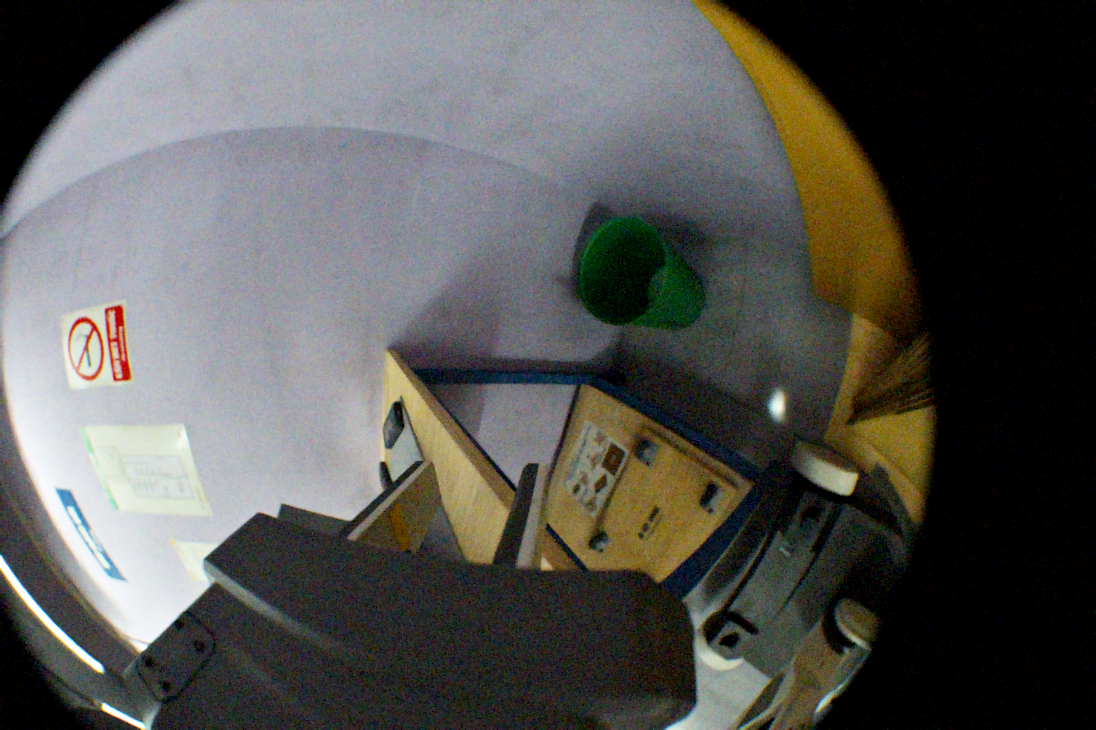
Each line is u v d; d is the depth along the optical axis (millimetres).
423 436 426
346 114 369
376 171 495
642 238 619
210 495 637
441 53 201
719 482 463
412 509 103
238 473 649
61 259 212
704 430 662
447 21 134
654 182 438
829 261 158
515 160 551
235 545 57
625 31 84
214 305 486
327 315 594
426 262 622
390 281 612
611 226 609
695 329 671
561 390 924
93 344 359
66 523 395
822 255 166
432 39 170
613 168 453
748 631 295
